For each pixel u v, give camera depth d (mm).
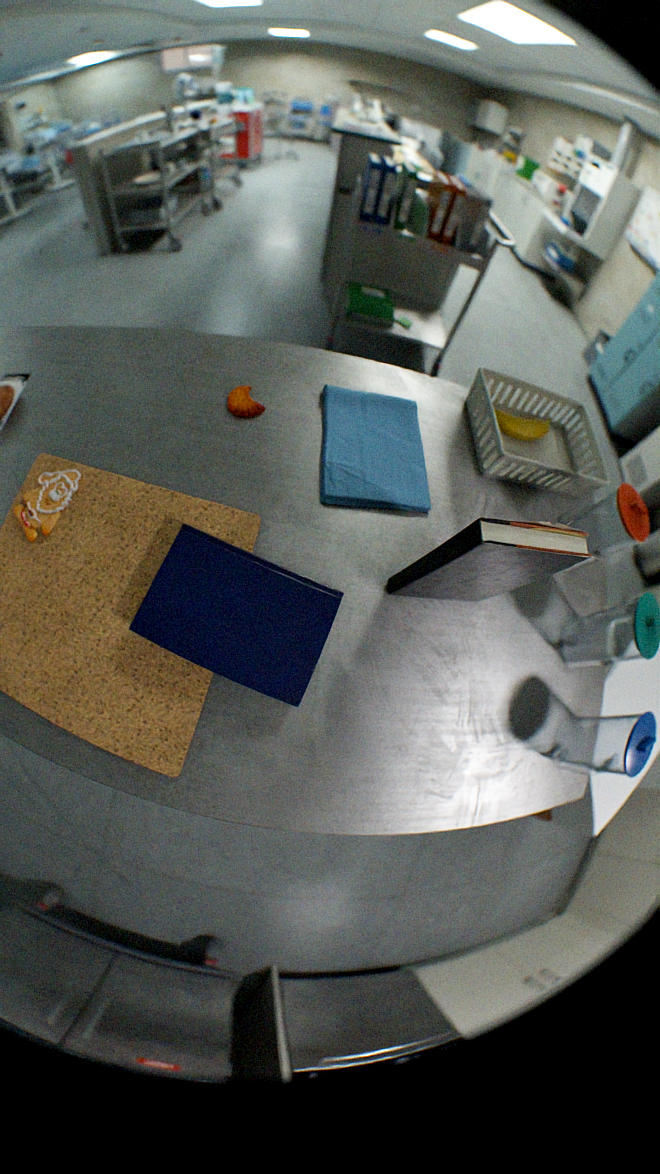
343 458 518
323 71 3129
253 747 367
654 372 1081
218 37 2379
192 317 1898
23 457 531
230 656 386
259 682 375
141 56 2921
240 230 2409
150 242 2356
